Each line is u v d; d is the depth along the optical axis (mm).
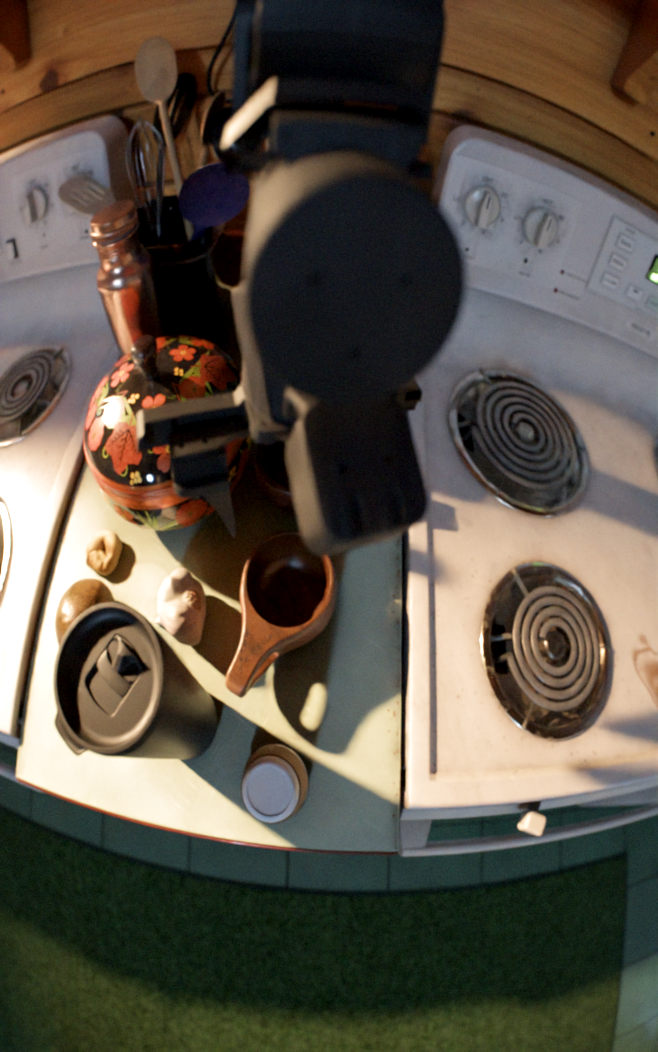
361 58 87
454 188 432
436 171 497
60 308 524
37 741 344
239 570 463
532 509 548
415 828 459
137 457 346
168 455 355
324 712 422
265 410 192
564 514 561
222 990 881
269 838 364
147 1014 782
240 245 578
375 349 113
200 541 468
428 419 581
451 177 421
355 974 973
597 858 1203
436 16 76
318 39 78
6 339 526
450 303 106
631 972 1021
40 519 431
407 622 475
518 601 516
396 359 117
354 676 441
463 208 451
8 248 391
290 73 89
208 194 368
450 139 413
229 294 560
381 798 397
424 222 87
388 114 112
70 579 420
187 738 294
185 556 458
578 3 232
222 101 361
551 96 358
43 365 505
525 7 258
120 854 987
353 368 116
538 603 484
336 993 939
